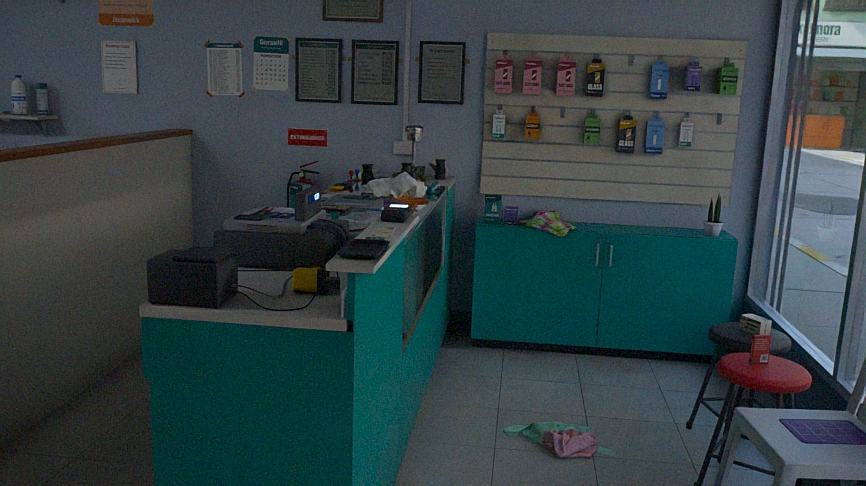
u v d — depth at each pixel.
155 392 2.007
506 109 4.414
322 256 2.363
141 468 2.964
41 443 3.129
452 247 4.606
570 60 4.259
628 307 4.276
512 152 4.459
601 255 4.236
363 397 2.081
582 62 4.316
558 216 4.414
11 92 4.627
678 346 4.287
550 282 4.297
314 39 4.460
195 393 1.995
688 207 4.426
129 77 4.633
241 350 1.956
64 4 4.603
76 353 3.586
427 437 3.319
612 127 4.380
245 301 2.033
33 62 4.696
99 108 4.706
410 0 4.358
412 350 3.044
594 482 2.993
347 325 1.922
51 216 3.331
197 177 4.722
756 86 4.255
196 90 4.616
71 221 3.483
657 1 4.227
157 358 1.987
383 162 4.574
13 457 3.007
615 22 4.273
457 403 3.685
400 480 2.952
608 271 4.249
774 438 2.408
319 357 1.936
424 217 3.206
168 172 4.413
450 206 4.314
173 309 1.955
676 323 4.263
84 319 3.636
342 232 2.494
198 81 4.603
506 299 4.345
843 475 2.261
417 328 3.161
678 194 4.400
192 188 4.740
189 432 2.019
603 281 4.263
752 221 4.401
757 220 4.353
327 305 2.025
